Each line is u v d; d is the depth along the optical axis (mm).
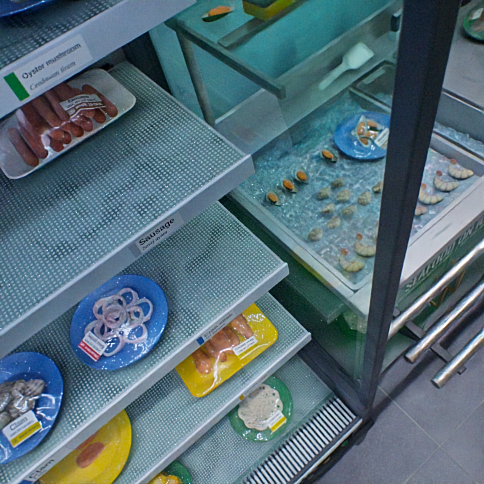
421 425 1619
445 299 1563
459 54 1379
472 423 1595
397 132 398
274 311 1104
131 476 953
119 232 628
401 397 1682
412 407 1657
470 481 1502
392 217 492
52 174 718
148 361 796
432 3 293
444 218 1073
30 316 572
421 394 1676
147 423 1008
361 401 1155
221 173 656
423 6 299
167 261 908
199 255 902
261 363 1038
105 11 447
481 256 1503
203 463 1243
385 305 659
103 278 614
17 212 684
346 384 1195
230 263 879
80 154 733
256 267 864
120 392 774
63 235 643
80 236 636
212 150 686
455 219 1066
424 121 377
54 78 452
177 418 1003
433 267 1181
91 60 465
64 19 469
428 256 1026
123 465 944
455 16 310
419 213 1128
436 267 1201
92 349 794
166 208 637
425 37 313
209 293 851
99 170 705
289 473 1170
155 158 698
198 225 945
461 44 1403
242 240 904
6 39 467
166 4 479
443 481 1515
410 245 1050
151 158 699
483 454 1538
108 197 669
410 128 382
